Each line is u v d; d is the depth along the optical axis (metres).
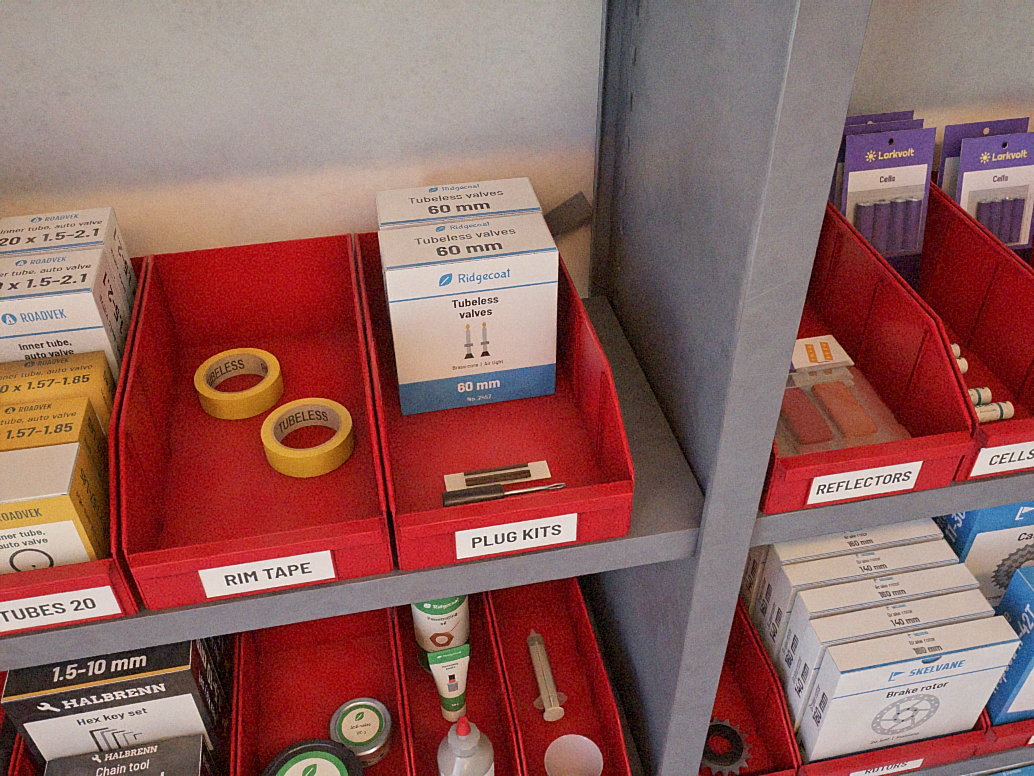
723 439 0.613
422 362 0.745
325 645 1.150
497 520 0.623
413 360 0.742
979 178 0.856
